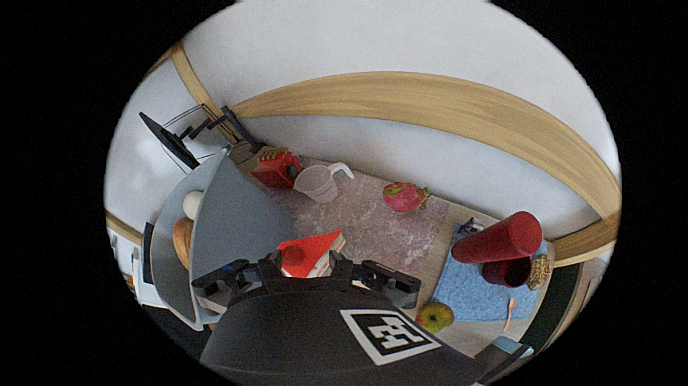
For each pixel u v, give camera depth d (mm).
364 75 154
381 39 109
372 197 377
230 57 169
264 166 364
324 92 211
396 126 266
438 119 170
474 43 60
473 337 127
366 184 404
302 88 217
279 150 374
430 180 362
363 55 147
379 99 185
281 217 316
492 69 81
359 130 326
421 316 167
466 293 204
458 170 280
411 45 105
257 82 276
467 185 301
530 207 218
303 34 115
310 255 140
